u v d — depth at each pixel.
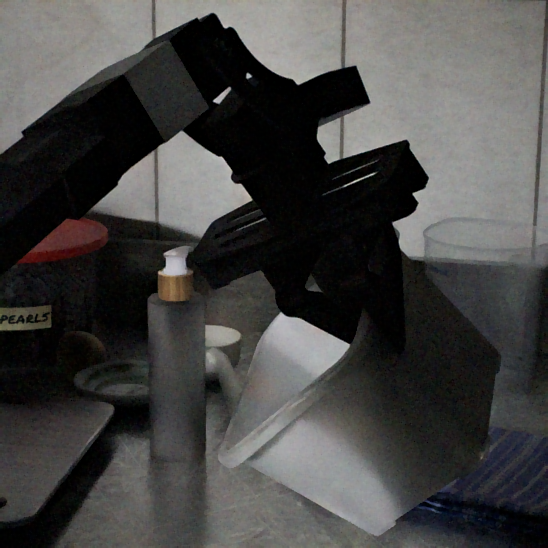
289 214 0.754
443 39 1.309
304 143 0.765
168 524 0.961
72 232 1.322
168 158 1.402
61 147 0.631
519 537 0.946
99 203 1.431
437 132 1.334
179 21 1.362
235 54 0.711
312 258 0.789
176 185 1.407
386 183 0.709
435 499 0.984
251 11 1.344
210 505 0.992
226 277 0.791
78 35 1.389
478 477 1.020
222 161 1.390
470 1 1.295
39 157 0.623
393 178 0.711
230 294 1.404
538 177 1.323
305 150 0.764
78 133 0.640
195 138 0.752
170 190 1.410
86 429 1.072
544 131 1.311
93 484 1.027
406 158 0.728
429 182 1.348
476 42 1.303
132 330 1.411
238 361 1.269
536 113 1.308
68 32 1.391
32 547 0.924
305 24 1.335
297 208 0.749
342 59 1.336
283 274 0.773
